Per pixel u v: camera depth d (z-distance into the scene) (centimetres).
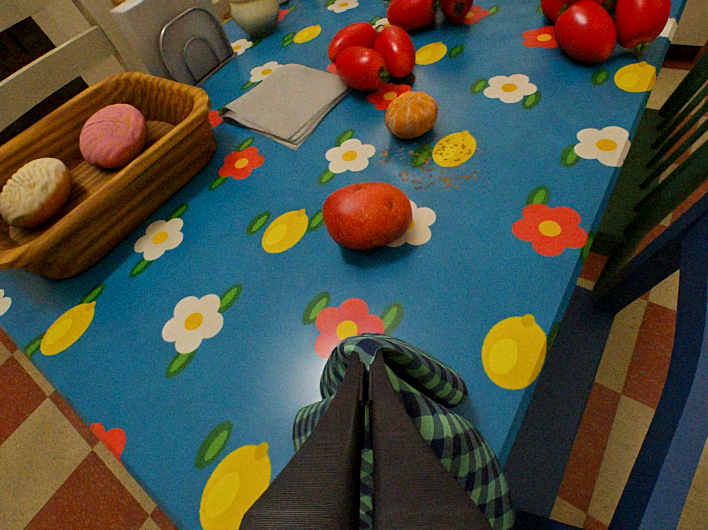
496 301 29.2
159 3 51.4
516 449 49.6
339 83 50.8
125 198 39.2
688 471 25.8
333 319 31.0
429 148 40.9
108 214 38.4
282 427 26.8
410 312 30.1
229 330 32.4
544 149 37.5
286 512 6.5
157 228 41.9
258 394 28.6
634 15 39.9
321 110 48.1
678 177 53.0
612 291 53.4
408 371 16.6
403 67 46.6
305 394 27.9
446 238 33.5
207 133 45.3
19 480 107.0
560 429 50.0
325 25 63.7
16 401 122.4
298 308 32.3
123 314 35.7
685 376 30.4
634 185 70.1
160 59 54.1
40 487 104.7
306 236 36.9
